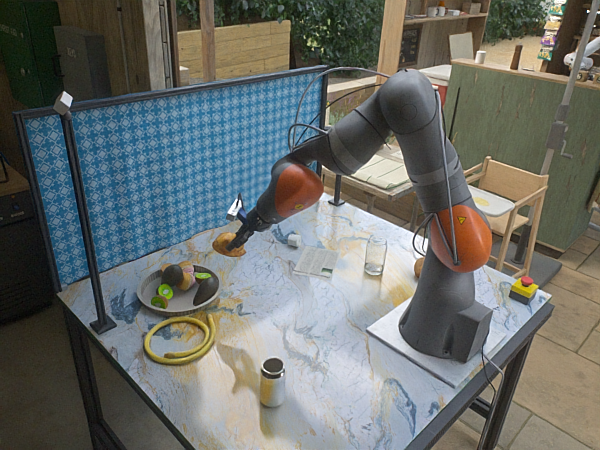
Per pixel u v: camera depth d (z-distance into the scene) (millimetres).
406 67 4631
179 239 2000
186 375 1386
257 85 2008
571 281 3417
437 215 1294
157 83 1784
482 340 1497
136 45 1751
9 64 2298
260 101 2051
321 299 1721
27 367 2494
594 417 2392
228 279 1800
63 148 1552
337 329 1587
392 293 1772
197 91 1780
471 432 2278
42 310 2880
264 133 2130
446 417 1306
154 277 1771
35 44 2083
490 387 2531
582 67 3497
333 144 1285
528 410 2413
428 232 1418
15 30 2109
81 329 1629
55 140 1523
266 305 1677
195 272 1825
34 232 2647
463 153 3896
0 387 2377
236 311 1642
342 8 9230
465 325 1438
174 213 1935
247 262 1904
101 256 1779
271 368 1319
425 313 1475
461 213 1284
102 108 1592
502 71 3496
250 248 1995
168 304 1655
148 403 1367
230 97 1931
